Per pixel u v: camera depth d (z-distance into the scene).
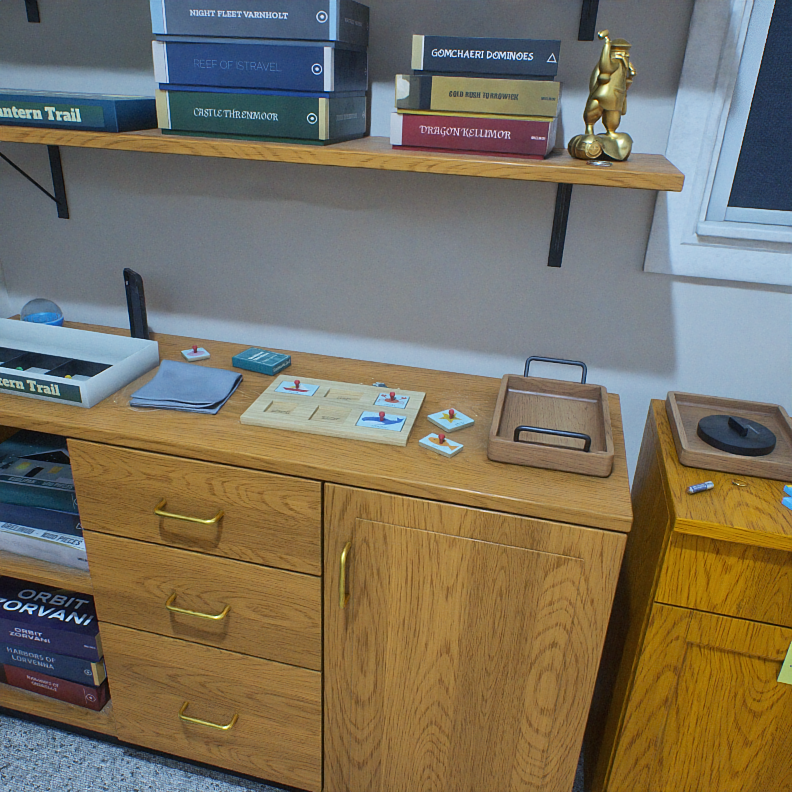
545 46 0.931
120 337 1.323
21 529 1.354
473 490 0.969
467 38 0.946
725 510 0.949
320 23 0.956
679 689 1.071
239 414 1.151
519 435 1.102
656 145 1.132
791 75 1.076
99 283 1.495
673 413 1.155
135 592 1.211
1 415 1.123
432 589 1.047
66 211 1.438
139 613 1.229
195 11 0.983
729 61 1.053
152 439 1.068
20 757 1.449
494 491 0.968
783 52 1.067
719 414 1.205
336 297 1.374
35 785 1.394
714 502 0.966
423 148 1.010
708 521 0.923
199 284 1.437
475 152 0.992
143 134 1.071
